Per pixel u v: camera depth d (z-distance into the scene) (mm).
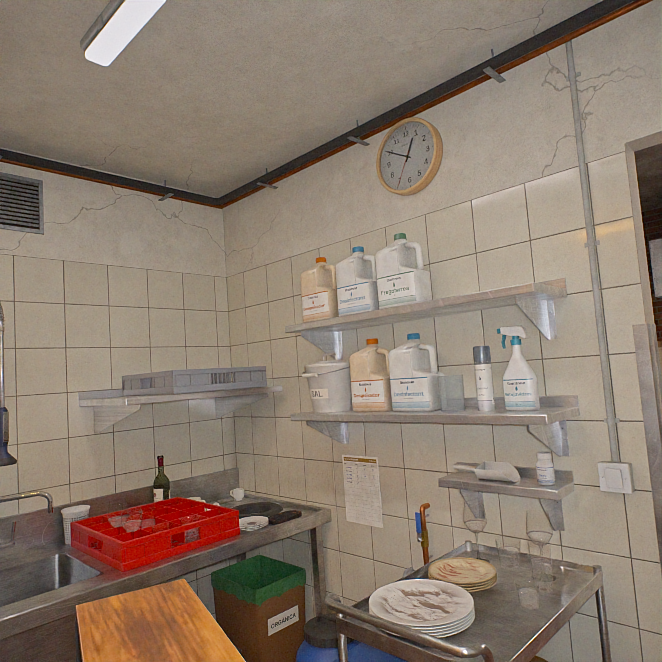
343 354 2362
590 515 1618
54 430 2279
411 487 2093
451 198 1975
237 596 2340
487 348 1715
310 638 2030
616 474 1524
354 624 1307
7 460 1777
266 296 2759
